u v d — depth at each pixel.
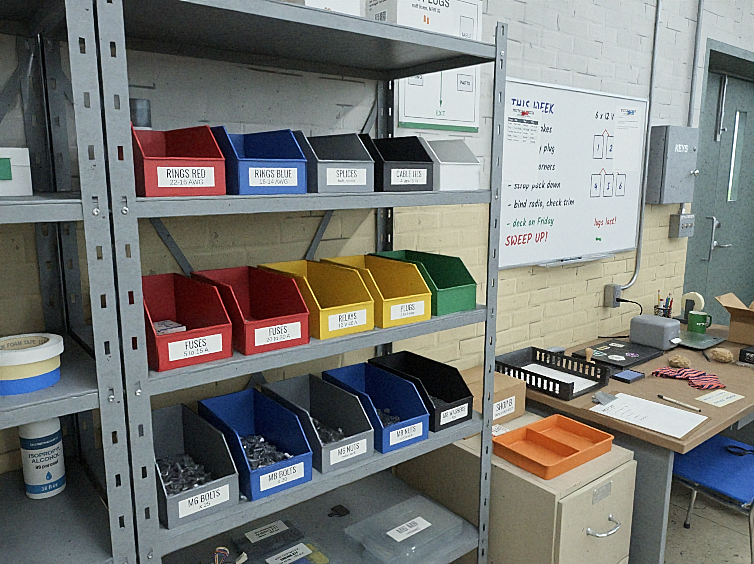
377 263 1.540
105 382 0.946
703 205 3.833
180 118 1.416
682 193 2.859
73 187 1.294
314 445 1.287
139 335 0.969
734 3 3.116
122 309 0.947
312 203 1.143
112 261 0.927
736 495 1.906
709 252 3.884
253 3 1.013
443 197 1.358
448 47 1.303
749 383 2.125
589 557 1.620
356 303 1.267
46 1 1.027
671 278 3.110
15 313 1.259
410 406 1.489
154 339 1.015
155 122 1.382
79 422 1.329
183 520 1.091
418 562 1.513
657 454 1.727
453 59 1.532
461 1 1.915
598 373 2.207
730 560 2.301
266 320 1.126
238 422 1.424
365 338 1.273
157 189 0.977
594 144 2.470
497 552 1.681
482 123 2.062
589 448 1.652
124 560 1.010
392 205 1.267
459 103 1.974
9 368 0.910
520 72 2.147
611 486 1.641
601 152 2.510
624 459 1.700
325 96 1.656
